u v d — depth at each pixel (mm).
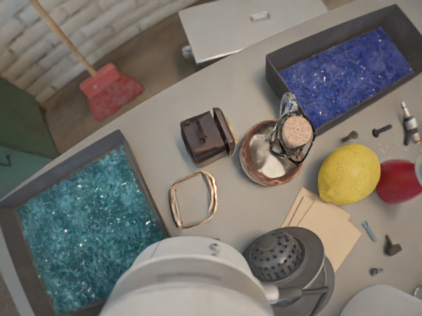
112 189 335
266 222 320
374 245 302
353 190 256
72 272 317
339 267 302
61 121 1128
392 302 229
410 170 256
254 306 71
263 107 346
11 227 320
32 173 898
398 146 323
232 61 362
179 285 73
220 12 829
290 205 321
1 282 1008
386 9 308
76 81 1161
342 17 366
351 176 254
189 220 327
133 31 1137
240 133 342
